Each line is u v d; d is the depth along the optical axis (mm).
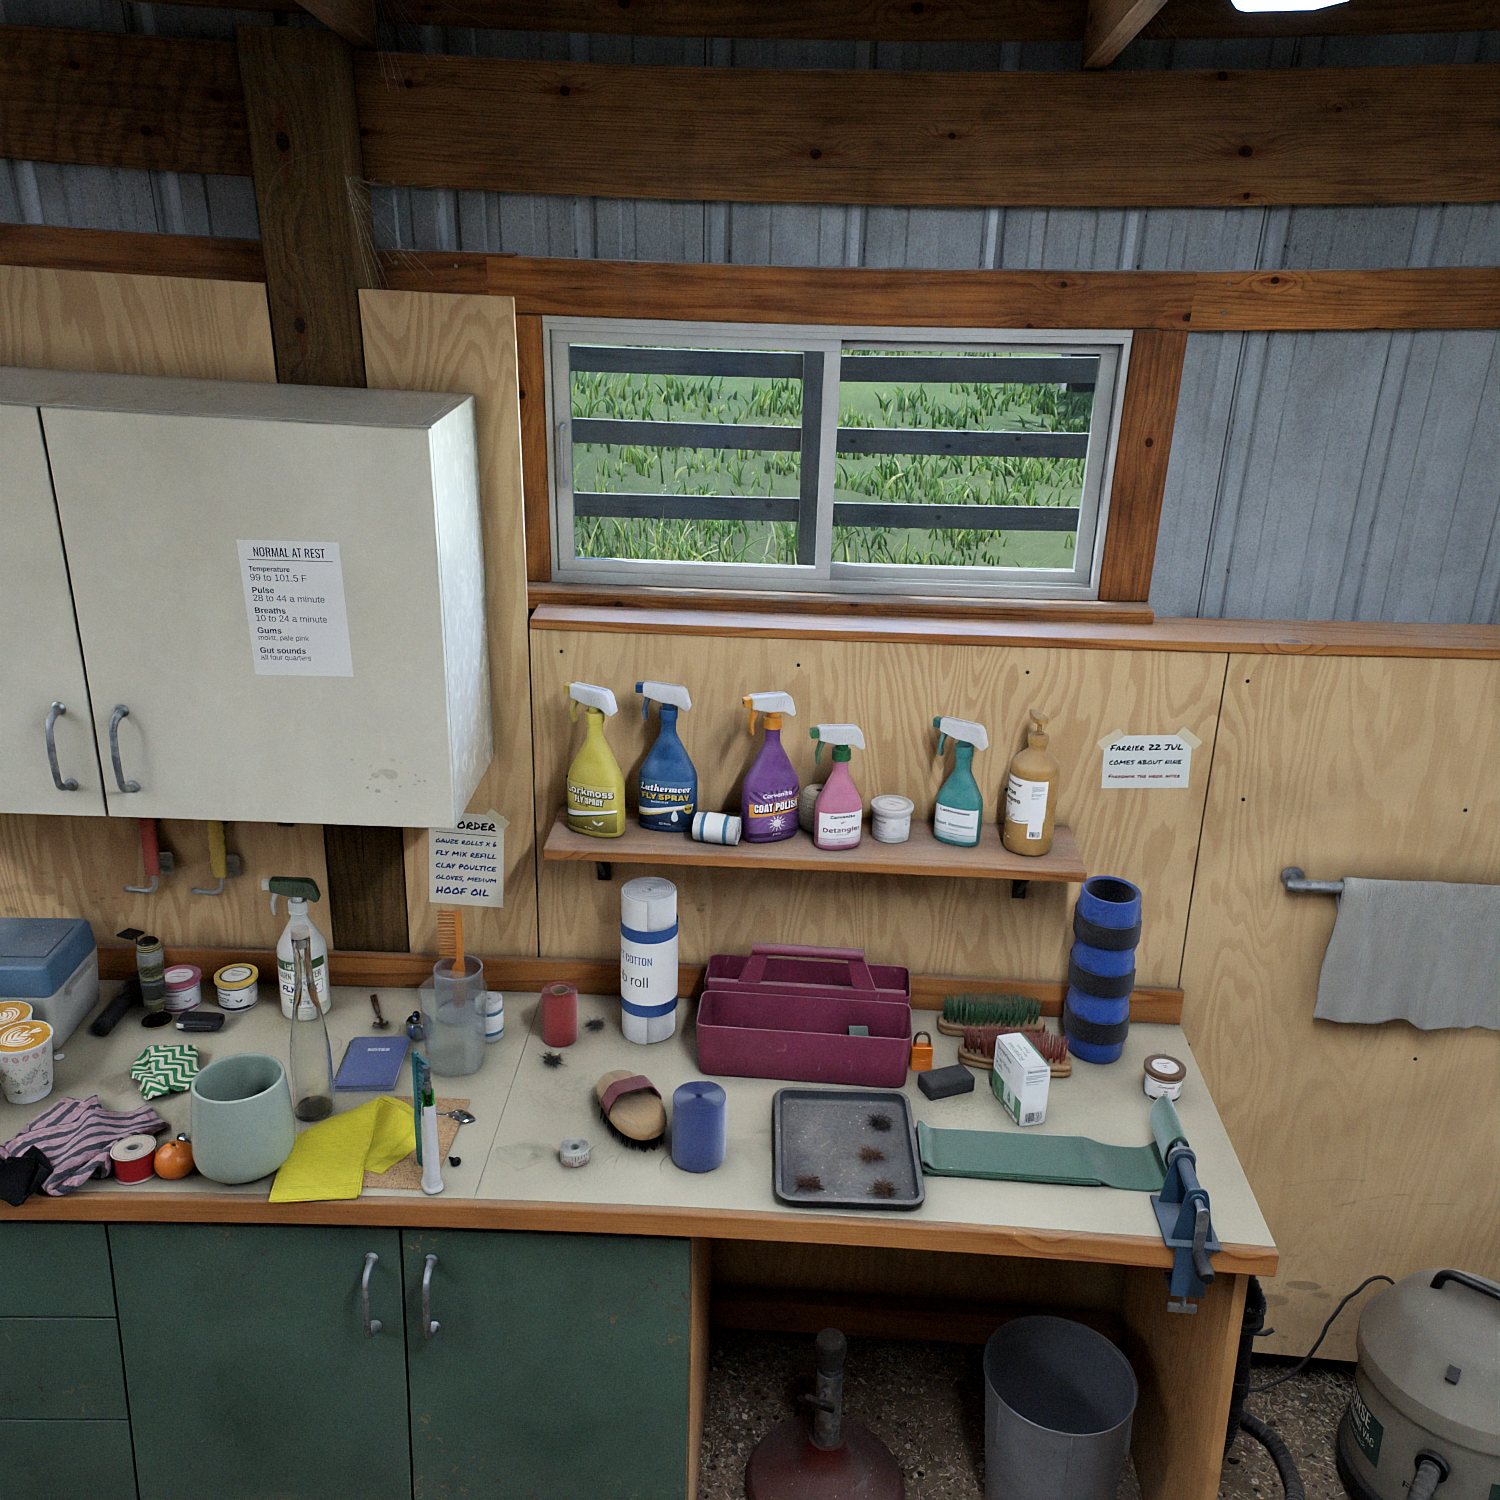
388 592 2291
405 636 2316
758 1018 2724
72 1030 2750
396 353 2472
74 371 2504
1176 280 2507
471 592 2500
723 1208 2333
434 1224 2345
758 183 2444
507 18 2413
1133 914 2617
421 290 2569
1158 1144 2424
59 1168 2358
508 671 2669
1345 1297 3014
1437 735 2634
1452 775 2660
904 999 2690
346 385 2495
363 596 2295
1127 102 2381
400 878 2835
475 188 2470
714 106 2407
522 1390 2497
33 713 2394
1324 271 2496
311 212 2399
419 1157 2405
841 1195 2361
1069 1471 2666
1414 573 2712
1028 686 2633
